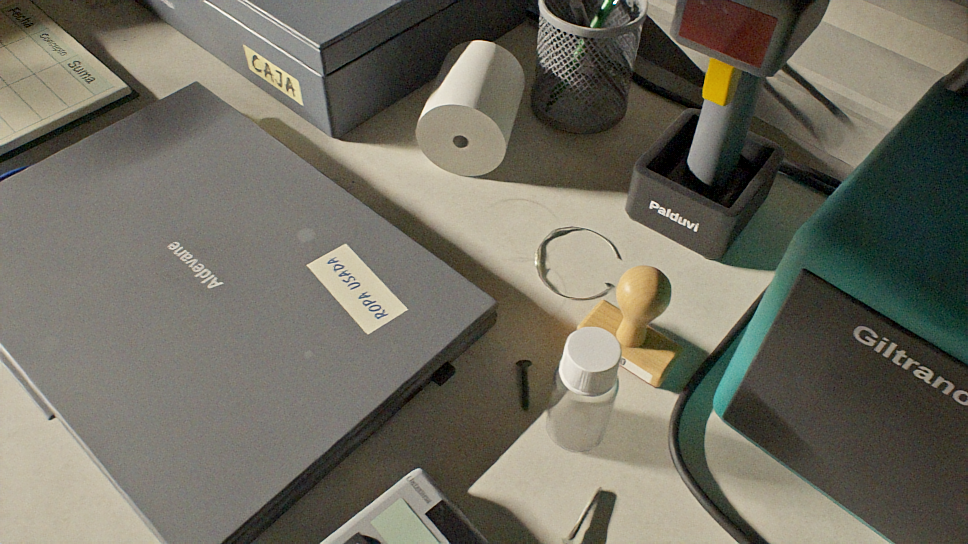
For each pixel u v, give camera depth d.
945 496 0.352
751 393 0.409
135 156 0.560
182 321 0.467
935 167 0.358
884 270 0.319
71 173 0.547
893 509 0.382
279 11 0.571
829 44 0.563
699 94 0.695
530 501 0.426
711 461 0.444
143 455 0.411
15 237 0.507
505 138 0.556
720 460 0.444
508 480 0.434
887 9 0.539
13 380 0.468
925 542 0.379
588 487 0.432
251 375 0.444
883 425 0.355
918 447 0.347
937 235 0.330
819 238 0.331
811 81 0.587
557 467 0.439
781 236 0.558
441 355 0.458
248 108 0.638
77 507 0.418
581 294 0.520
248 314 0.471
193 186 0.541
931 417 0.332
